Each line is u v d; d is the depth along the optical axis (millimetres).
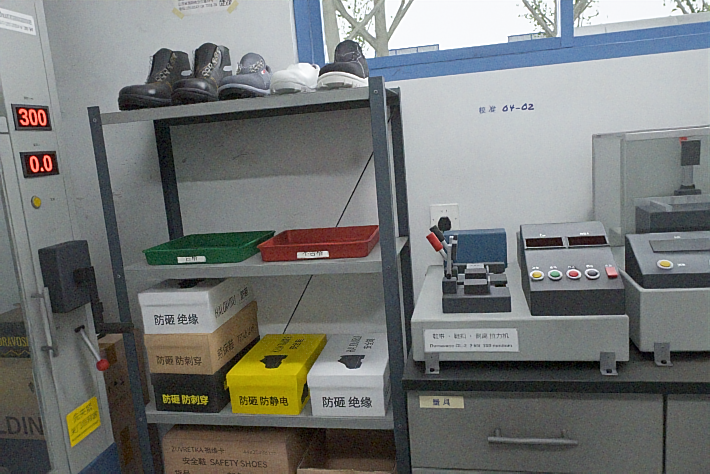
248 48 1743
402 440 1487
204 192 1858
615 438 1105
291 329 1883
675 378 1042
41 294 1312
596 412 1104
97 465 1506
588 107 1579
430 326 1150
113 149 1896
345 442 1879
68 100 1898
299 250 1493
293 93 1450
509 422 1143
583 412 1109
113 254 1562
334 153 1747
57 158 1419
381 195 1382
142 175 1892
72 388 1434
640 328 1113
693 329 1092
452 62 1663
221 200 1851
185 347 1580
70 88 1888
